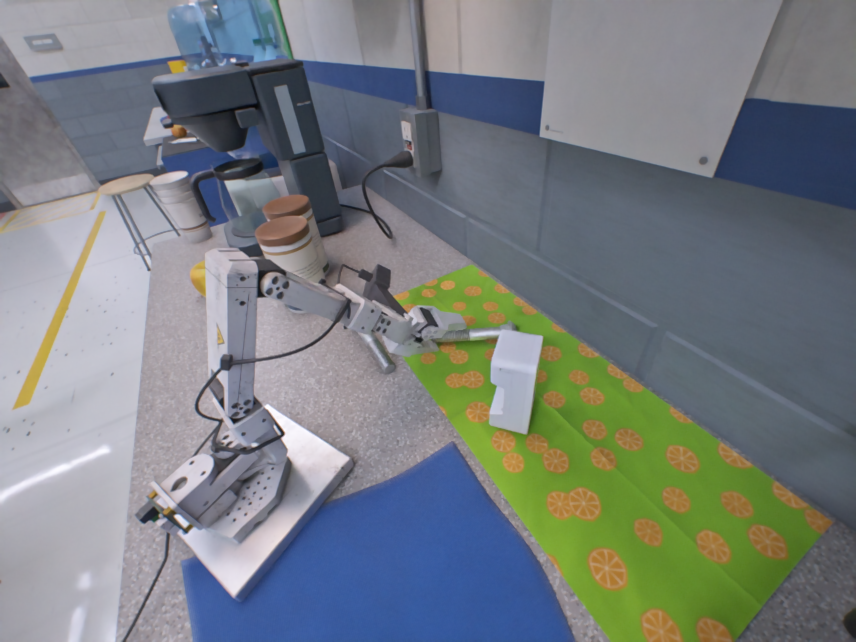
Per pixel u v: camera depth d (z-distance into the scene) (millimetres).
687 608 301
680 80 315
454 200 728
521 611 311
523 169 527
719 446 402
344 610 324
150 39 4256
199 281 697
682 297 392
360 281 736
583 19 368
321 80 1158
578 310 539
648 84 339
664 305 414
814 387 318
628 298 453
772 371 343
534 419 452
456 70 572
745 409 379
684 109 321
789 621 290
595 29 361
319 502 391
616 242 437
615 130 383
